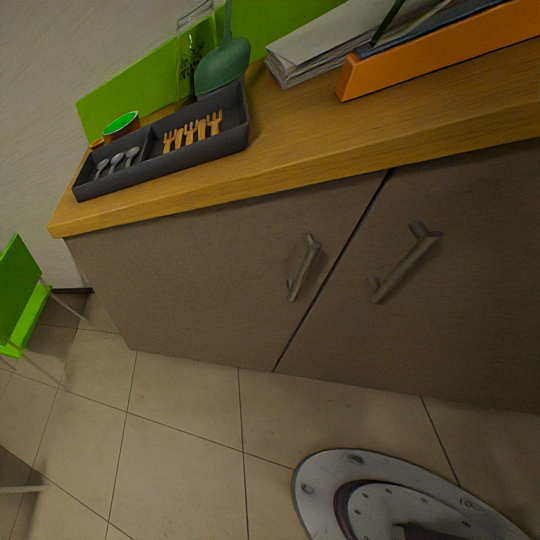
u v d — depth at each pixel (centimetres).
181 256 46.8
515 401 46.5
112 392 106.3
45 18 53.1
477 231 27.0
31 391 131.2
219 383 86.8
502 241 26.9
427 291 34.8
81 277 141.1
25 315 106.7
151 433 88.9
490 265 29.3
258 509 64.9
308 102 31.1
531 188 22.9
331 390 70.8
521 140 20.8
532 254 26.9
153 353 96.9
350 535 52.0
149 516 75.7
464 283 32.1
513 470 50.0
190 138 38.7
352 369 57.0
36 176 90.8
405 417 61.0
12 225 122.9
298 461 66.1
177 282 53.9
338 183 28.0
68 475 95.6
